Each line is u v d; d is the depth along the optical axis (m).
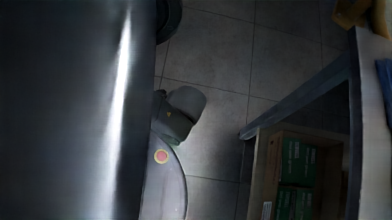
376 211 0.457
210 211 1.242
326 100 1.510
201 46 1.457
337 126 1.480
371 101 0.520
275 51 1.532
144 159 0.111
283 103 0.943
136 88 0.108
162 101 0.688
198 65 1.425
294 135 1.070
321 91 0.766
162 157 1.002
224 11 1.544
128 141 0.101
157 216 0.951
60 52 0.103
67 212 0.088
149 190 0.971
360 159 0.485
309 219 1.026
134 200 0.101
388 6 1.886
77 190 0.091
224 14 1.538
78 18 0.108
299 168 1.025
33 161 0.090
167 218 0.955
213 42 1.476
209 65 1.436
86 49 0.105
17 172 0.088
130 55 0.109
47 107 0.096
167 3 0.212
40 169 0.090
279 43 1.552
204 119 1.355
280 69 1.506
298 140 1.055
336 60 0.669
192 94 0.746
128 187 0.099
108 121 0.100
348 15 1.677
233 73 1.447
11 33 0.101
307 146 1.108
